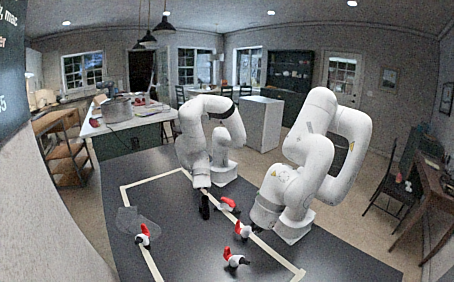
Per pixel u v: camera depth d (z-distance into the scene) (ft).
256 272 1.347
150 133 4.615
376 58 7.556
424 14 2.722
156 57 15.044
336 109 1.236
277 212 1.143
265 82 15.630
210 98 1.955
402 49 5.858
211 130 12.466
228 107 1.869
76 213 4.272
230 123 1.982
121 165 3.107
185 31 15.366
